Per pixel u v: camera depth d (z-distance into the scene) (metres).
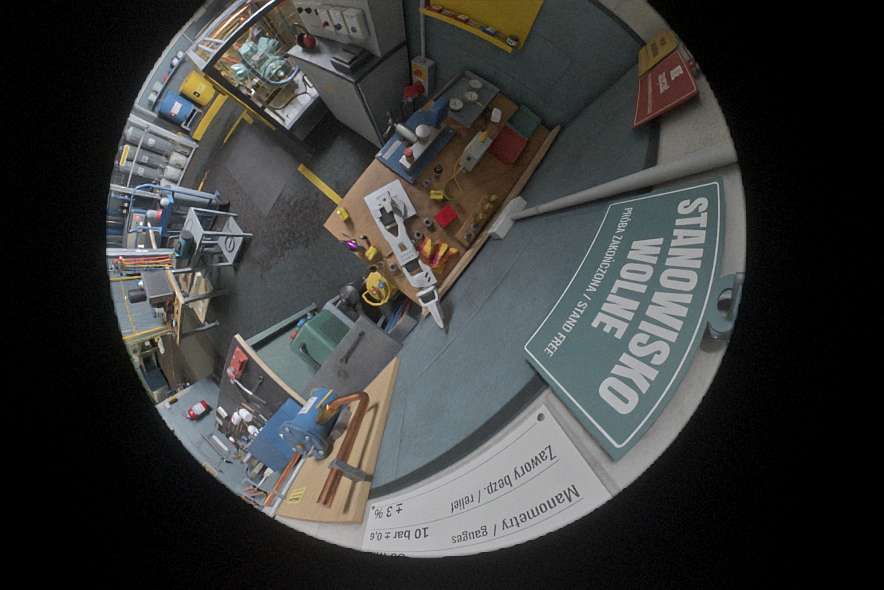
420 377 0.362
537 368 0.137
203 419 0.796
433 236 0.735
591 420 0.064
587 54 0.350
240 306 1.611
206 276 1.443
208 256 1.632
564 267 0.229
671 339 0.050
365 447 0.243
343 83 0.803
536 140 0.749
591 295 0.137
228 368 0.653
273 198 1.649
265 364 0.773
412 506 0.090
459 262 0.713
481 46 0.596
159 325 1.091
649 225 0.109
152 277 0.715
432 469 0.136
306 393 0.641
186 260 0.954
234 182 1.663
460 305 0.482
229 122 1.698
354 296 1.268
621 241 0.136
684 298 0.054
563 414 0.097
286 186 1.656
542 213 0.393
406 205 0.724
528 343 0.169
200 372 1.559
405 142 0.690
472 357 0.273
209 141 1.693
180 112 1.138
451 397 0.234
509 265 0.392
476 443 0.136
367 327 0.654
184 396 0.784
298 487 0.202
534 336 0.169
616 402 0.059
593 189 0.229
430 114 0.573
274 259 1.630
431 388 0.295
